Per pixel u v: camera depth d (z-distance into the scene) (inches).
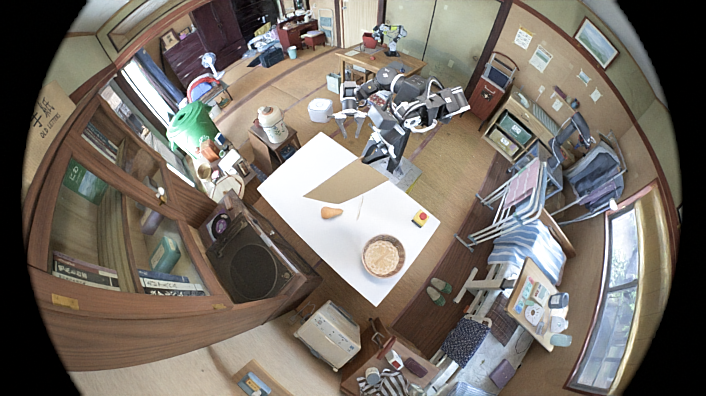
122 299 4.17
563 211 53.47
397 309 56.64
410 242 38.00
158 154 21.30
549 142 44.92
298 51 123.02
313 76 104.44
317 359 37.12
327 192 28.58
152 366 6.26
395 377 28.23
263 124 51.59
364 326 54.73
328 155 46.30
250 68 117.19
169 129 54.42
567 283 35.64
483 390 28.28
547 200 60.36
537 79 47.74
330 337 34.59
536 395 15.53
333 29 110.07
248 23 105.62
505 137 72.38
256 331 29.98
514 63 49.63
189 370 10.29
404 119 18.15
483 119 83.98
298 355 33.21
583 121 25.81
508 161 79.01
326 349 33.28
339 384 31.51
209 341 15.16
